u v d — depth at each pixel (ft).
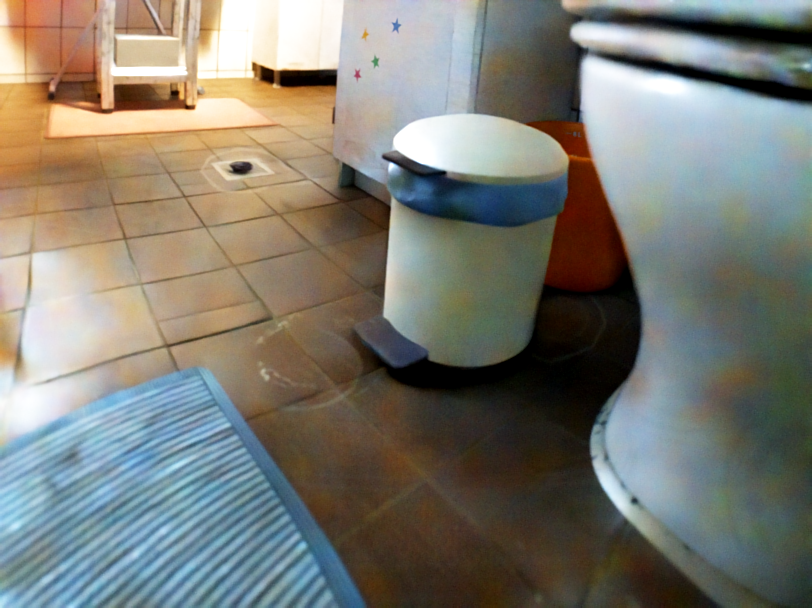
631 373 1.319
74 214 2.386
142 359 1.451
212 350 1.600
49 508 0.943
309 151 4.366
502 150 1.587
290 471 1.133
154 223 2.522
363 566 0.910
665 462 1.024
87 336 1.489
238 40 7.667
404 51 2.885
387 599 0.857
